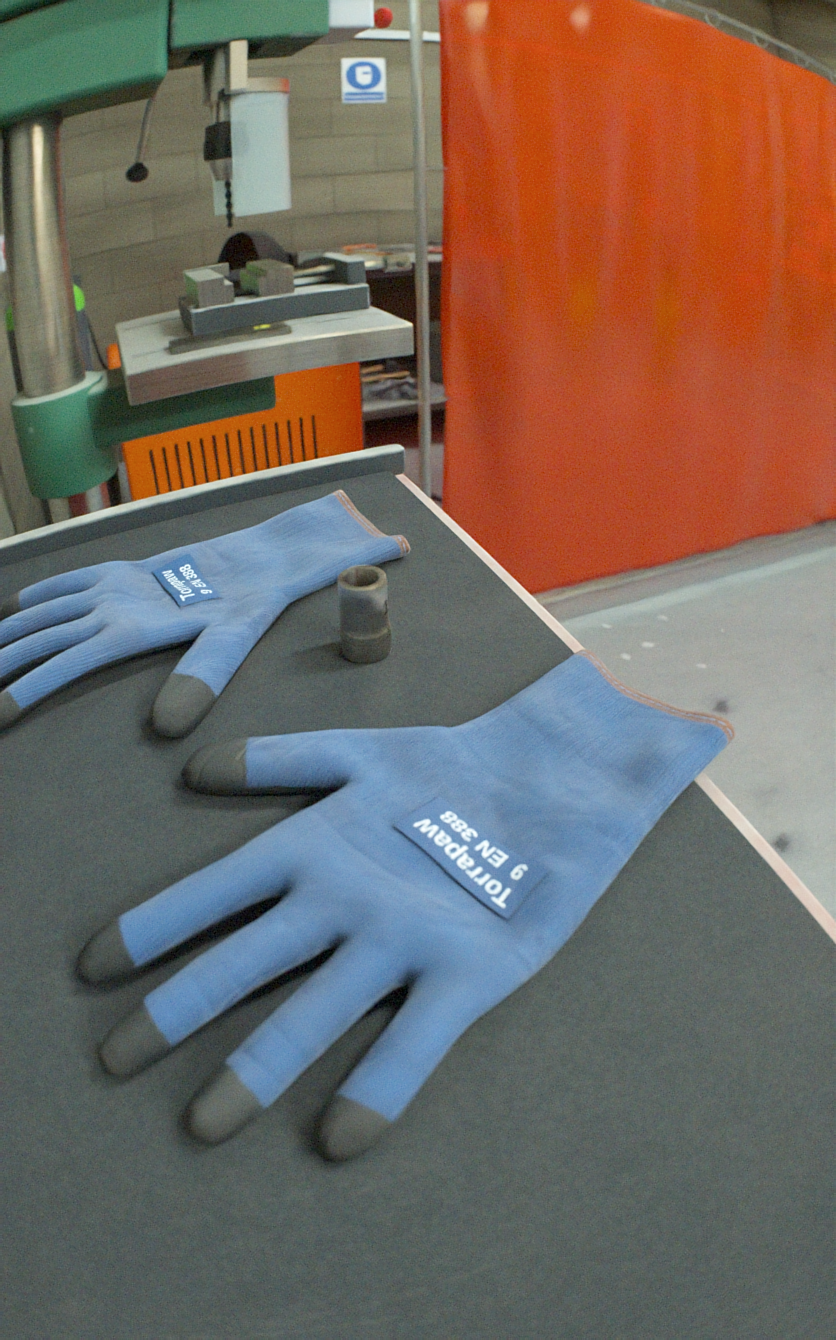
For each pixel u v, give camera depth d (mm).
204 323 708
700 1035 189
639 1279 128
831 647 1947
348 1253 141
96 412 727
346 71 2391
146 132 682
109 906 230
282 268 709
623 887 235
